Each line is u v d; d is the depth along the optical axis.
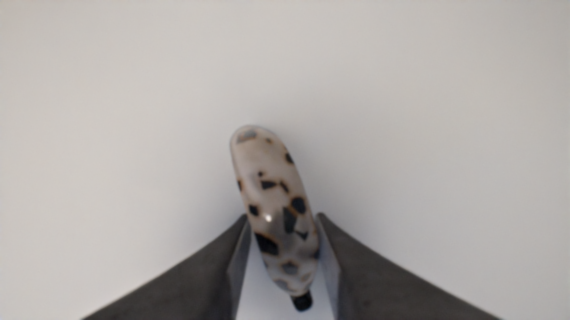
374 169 0.150
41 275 0.117
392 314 0.051
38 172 0.132
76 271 0.119
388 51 0.183
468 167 0.157
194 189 0.137
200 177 0.139
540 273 0.139
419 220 0.142
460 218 0.145
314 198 0.141
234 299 0.075
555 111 0.179
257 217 0.090
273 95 0.161
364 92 0.169
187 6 0.180
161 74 0.159
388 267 0.069
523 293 0.134
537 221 0.149
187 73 0.161
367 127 0.160
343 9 0.193
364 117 0.162
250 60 0.169
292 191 0.093
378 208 0.143
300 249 0.091
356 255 0.076
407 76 0.177
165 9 0.177
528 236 0.145
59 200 0.128
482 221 0.146
